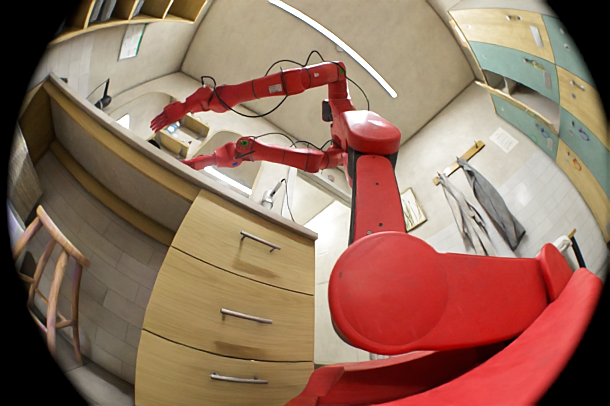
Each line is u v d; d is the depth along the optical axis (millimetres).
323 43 1406
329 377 243
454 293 137
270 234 564
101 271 335
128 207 565
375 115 533
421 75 1531
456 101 1597
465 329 103
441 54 1272
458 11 436
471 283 138
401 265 179
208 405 140
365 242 209
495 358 50
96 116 248
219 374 216
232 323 323
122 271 425
